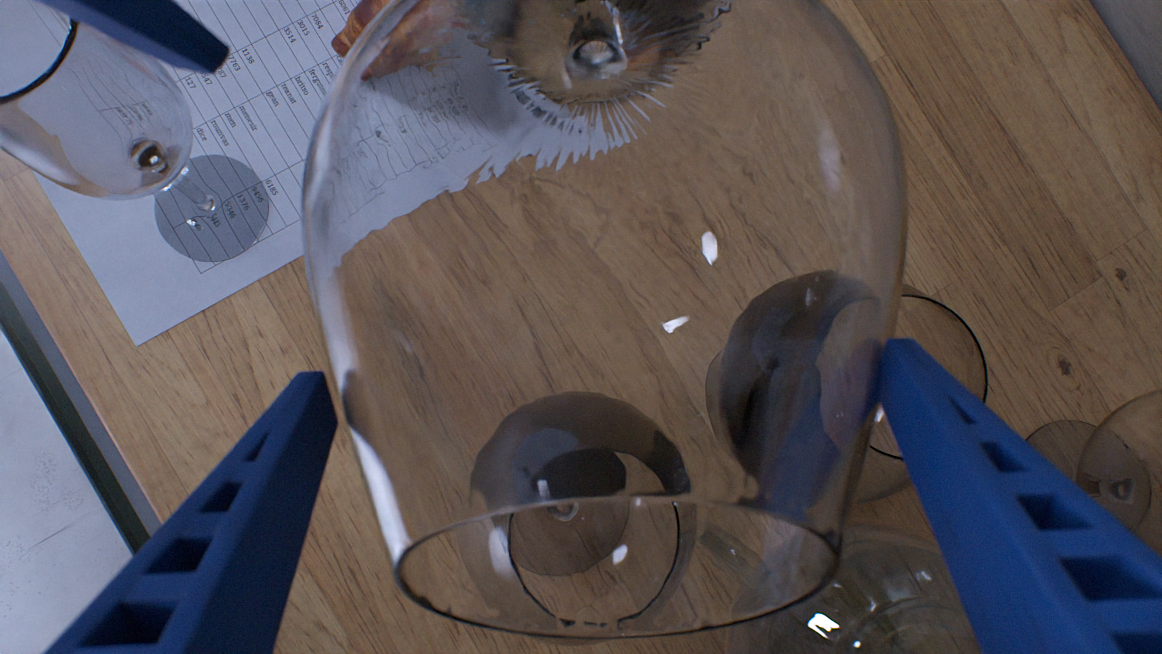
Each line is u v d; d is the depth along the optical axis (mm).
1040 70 522
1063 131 519
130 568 92
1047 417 498
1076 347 505
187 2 467
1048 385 500
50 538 585
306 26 473
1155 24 520
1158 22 518
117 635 88
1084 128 521
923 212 503
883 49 512
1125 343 509
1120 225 517
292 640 438
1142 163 523
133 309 447
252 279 455
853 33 511
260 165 462
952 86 514
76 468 591
